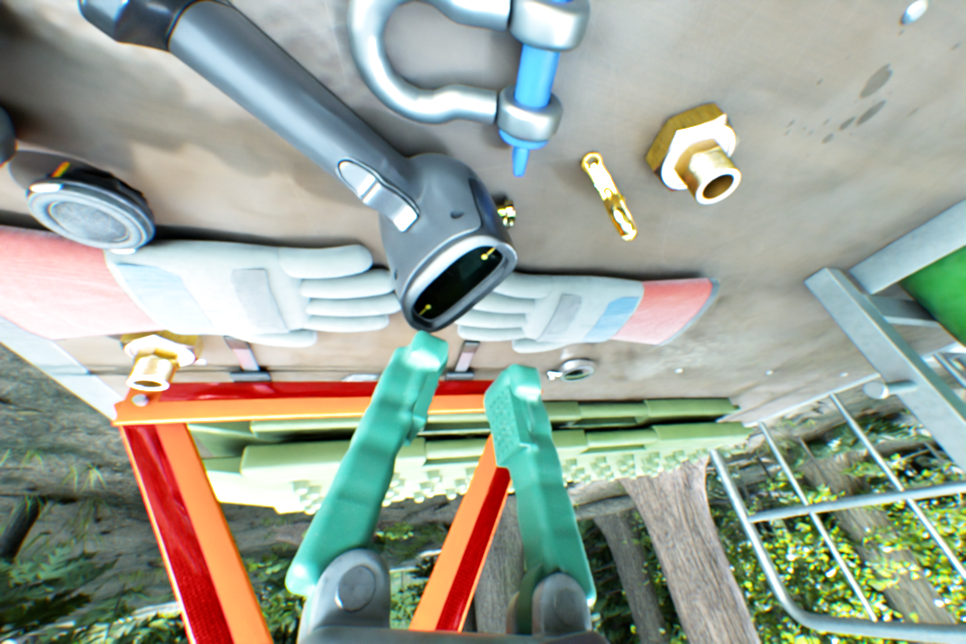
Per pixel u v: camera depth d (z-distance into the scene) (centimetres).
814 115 25.0
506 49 19.0
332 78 19.0
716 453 110.0
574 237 31.1
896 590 414.5
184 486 34.0
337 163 17.3
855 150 28.0
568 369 49.8
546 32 15.7
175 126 19.9
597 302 34.3
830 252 38.5
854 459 472.8
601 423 68.1
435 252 18.0
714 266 37.5
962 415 31.5
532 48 17.1
